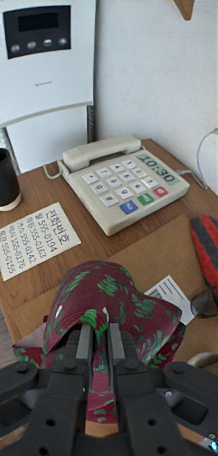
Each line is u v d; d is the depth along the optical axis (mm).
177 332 190
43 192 326
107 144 332
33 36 271
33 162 684
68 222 290
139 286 236
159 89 350
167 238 281
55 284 233
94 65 506
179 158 423
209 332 199
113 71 446
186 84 279
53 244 266
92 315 91
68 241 271
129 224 284
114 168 319
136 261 256
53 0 180
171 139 414
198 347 188
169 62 272
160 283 239
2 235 268
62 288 177
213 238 259
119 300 142
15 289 222
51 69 403
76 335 86
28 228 279
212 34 148
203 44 179
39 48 317
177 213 317
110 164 330
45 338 131
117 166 323
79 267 209
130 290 178
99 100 616
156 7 171
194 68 236
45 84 441
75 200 318
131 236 284
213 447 150
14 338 185
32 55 328
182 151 402
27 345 175
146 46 285
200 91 263
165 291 233
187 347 189
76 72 453
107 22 304
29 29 243
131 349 74
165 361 165
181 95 309
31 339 181
